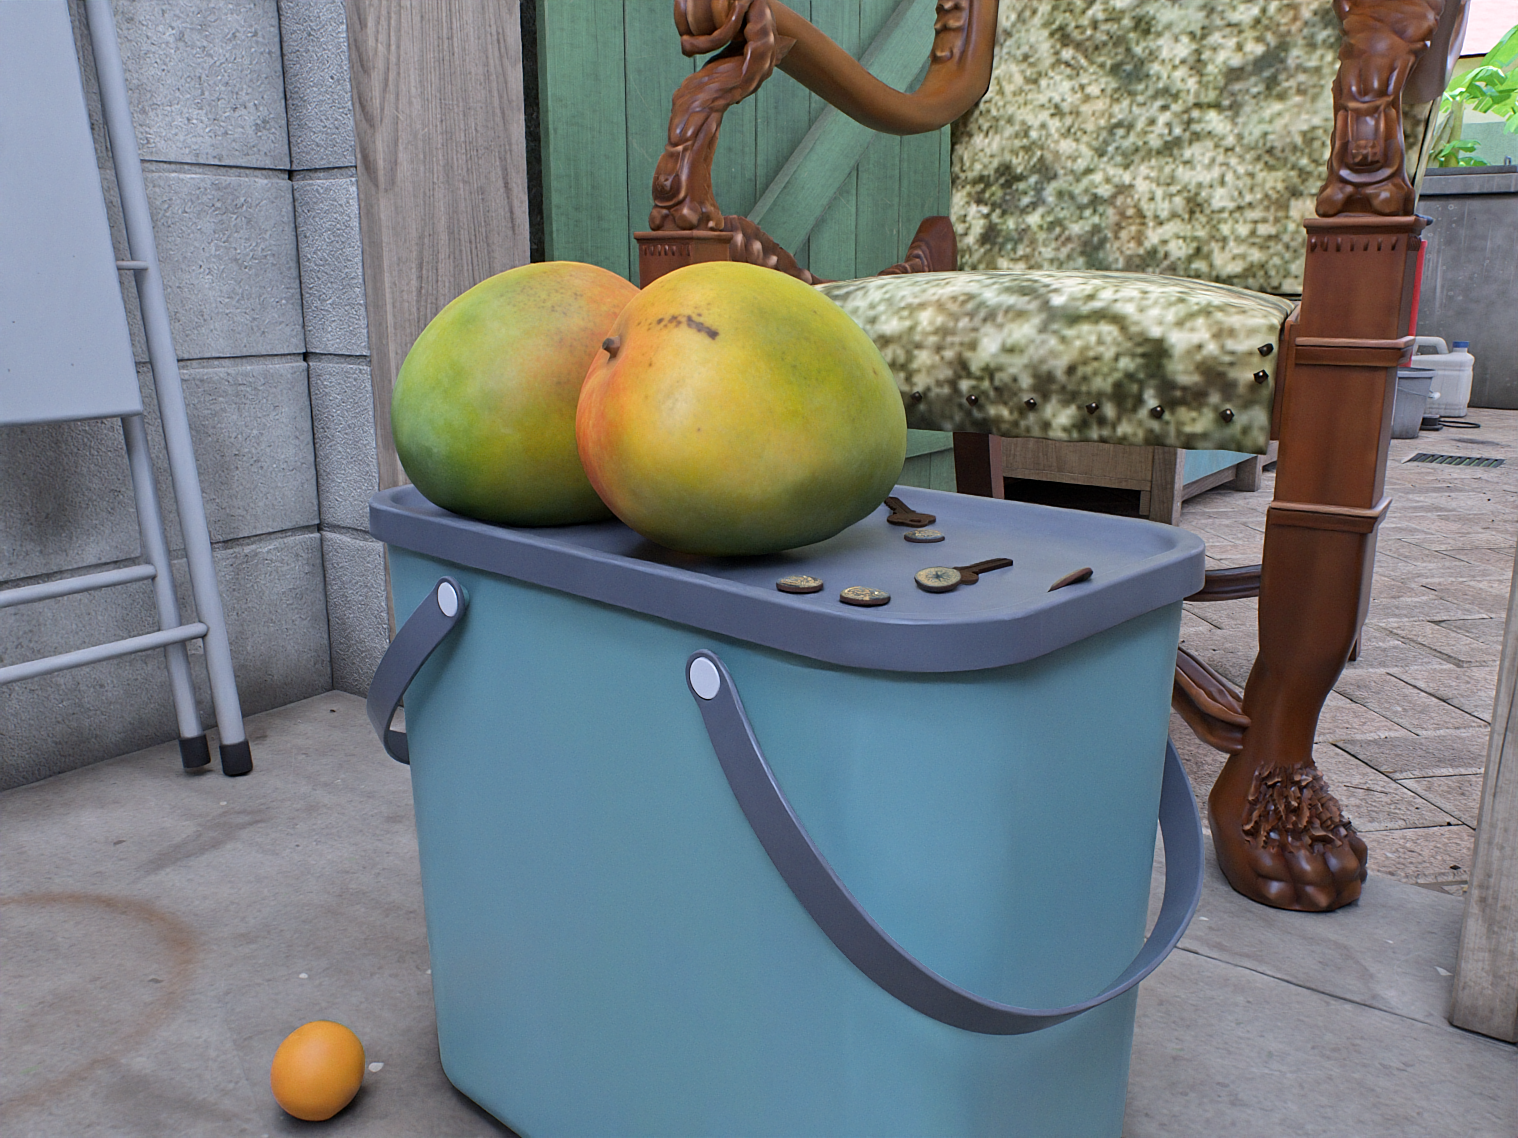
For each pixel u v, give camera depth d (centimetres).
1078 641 48.5
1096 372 98.5
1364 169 87.7
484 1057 69.1
